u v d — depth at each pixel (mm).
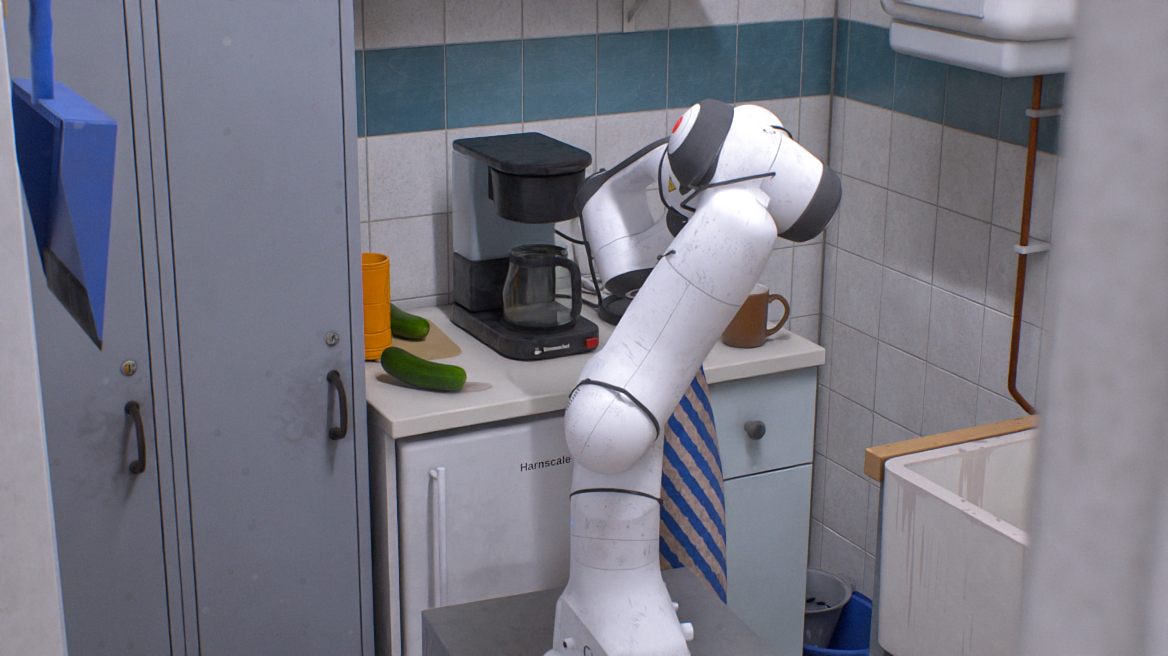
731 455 2990
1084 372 343
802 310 3606
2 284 1570
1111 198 330
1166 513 312
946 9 2666
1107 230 332
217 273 2512
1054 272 355
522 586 2858
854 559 3645
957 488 2528
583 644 2176
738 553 3058
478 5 3090
